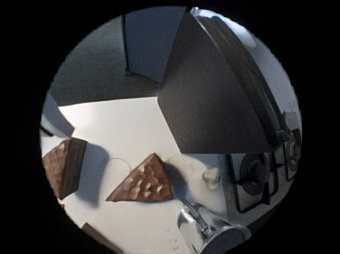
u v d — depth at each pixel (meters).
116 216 0.211
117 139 0.237
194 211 0.169
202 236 0.147
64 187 0.151
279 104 0.606
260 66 0.668
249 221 0.321
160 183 0.179
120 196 0.163
